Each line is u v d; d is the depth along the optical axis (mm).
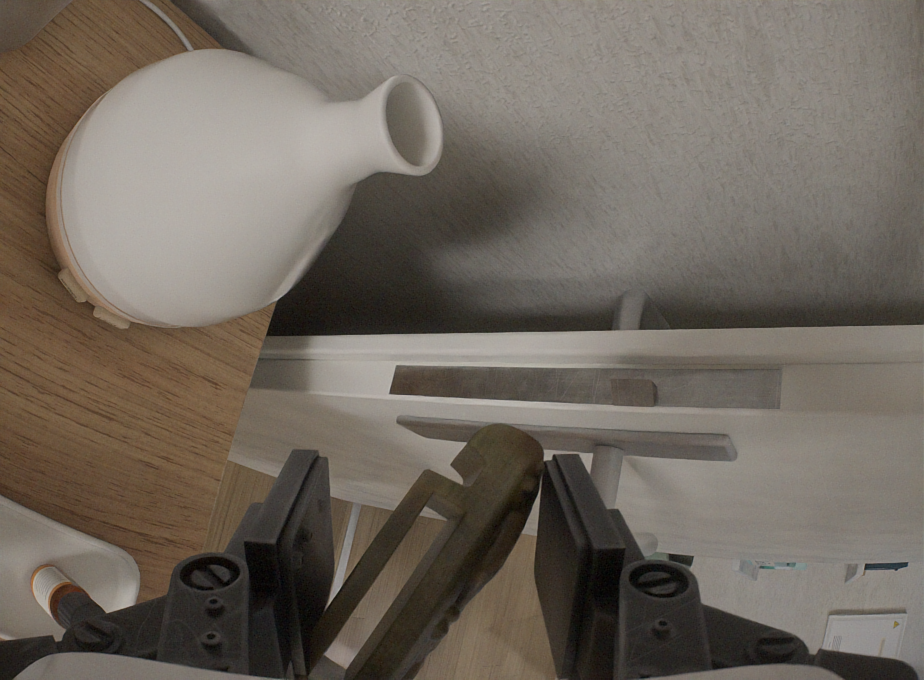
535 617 2593
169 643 67
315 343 441
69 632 71
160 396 330
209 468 355
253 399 524
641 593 83
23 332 260
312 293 797
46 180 269
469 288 679
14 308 256
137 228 223
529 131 418
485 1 319
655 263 540
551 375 345
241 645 69
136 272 236
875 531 551
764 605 2437
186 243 228
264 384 475
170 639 68
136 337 318
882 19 236
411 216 563
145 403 321
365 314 826
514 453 119
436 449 539
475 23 336
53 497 269
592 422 347
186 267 235
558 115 395
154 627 77
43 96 261
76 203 231
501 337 358
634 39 318
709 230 472
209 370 359
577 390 333
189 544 339
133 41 305
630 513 679
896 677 61
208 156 215
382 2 333
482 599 2230
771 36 283
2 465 245
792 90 313
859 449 292
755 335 278
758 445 322
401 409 422
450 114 419
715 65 317
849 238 423
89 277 254
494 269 624
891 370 244
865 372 251
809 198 398
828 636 2119
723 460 340
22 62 245
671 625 73
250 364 384
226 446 367
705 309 596
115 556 291
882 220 388
